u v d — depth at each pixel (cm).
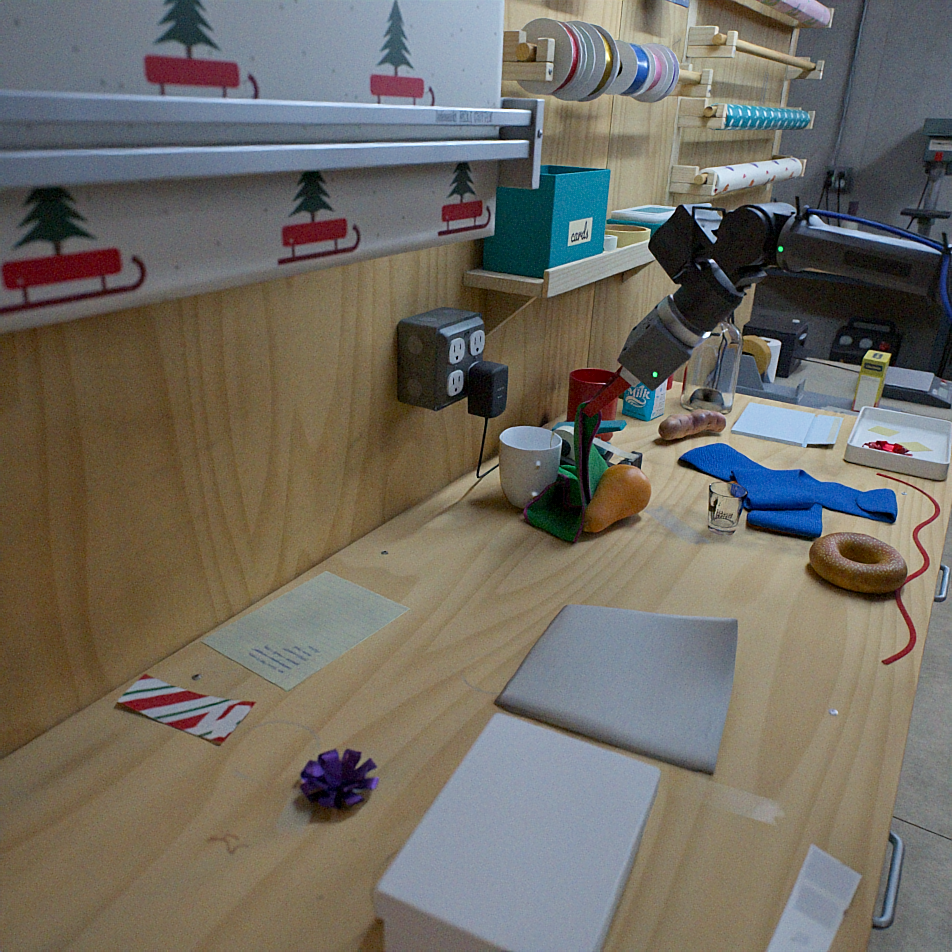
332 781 62.9
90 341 63.6
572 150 124.8
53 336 61.0
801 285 395.0
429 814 54.2
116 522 69.7
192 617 79.9
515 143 76.2
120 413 67.5
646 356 92.2
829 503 112.4
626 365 93.6
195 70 48.7
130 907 53.6
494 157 73.7
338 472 94.2
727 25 171.2
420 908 47.8
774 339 221.8
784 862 58.6
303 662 77.6
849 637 84.5
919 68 344.5
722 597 90.7
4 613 62.9
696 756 67.5
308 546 92.7
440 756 67.0
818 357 401.2
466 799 55.5
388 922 50.0
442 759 66.7
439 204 72.8
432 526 103.7
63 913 53.1
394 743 68.2
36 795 61.9
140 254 48.4
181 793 62.5
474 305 111.1
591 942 46.2
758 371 202.3
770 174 194.6
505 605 87.8
